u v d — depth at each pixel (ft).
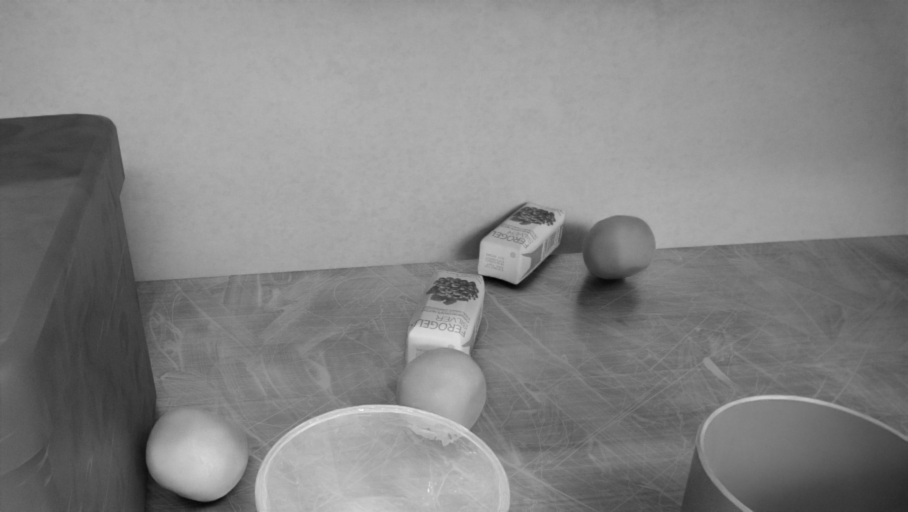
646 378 1.767
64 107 2.089
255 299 2.127
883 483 1.186
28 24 1.963
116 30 1.992
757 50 2.172
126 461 1.290
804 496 1.303
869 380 1.736
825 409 1.225
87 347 1.076
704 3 2.087
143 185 2.234
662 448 1.560
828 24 2.146
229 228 2.335
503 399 1.714
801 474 1.290
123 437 1.284
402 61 2.105
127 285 1.463
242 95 2.117
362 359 1.863
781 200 2.452
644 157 2.328
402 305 2.079
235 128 2.166
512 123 2.232
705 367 1.798
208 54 2.048
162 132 2.153
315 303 2.100
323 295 2.136
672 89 2.216
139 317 1.578
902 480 1.153
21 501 0.800
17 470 0.782
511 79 2.160
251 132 2.177
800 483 1.298
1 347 0.736
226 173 2.237
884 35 2.177
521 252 2.080
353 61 2.093
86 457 1.010
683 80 2.204
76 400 0.985
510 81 2.162
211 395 1.754
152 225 2.306
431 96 2.167
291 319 2.031
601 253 2.067
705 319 1.980
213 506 1.454
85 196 1.090
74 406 0.972
